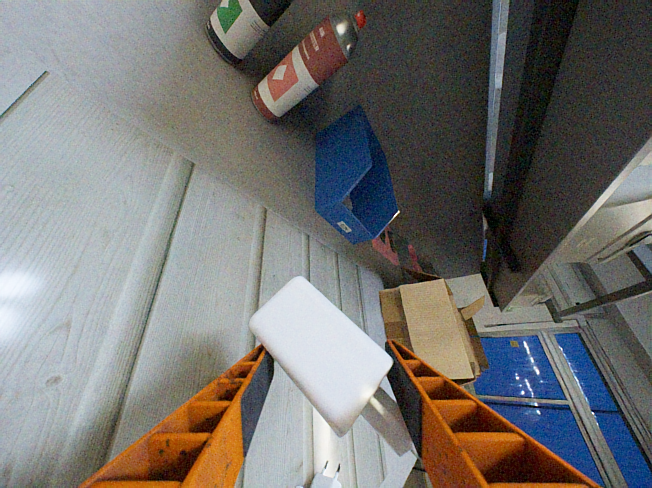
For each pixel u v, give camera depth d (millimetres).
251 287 279
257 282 290
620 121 285
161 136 238
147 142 221
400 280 1037
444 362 539
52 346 136
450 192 925
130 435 153
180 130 260
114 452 145
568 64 335
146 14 267
